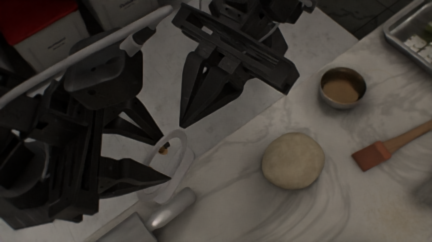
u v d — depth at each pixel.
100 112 0.332
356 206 0.607
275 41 0.964
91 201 0.285
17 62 1.680
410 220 0.588
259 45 0.350
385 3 1.974
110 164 0.312
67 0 1.506
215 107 0.396
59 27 1.502
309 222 0.600
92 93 0.243
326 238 0.586
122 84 0.242
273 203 0.620
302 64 0.931
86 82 0.241
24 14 1.487
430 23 0.760
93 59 0.251
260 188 0.635
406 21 0.786
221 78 0.360
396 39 0.735
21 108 0.284
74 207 0.273
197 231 0.607
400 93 0.707
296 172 0.590
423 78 0.719
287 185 0.596
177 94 0.916
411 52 0.716
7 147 0.715
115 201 0.790
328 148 0.662
